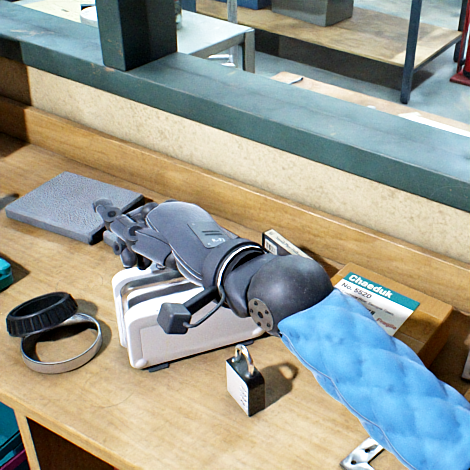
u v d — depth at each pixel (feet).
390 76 12.693
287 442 2.285
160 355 2.470
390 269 3.021
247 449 2.247
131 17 3.196
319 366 1.725
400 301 2.663
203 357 2.574
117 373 2.469
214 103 3.096
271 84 3.310
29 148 3.766
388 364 1.678
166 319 1.702
